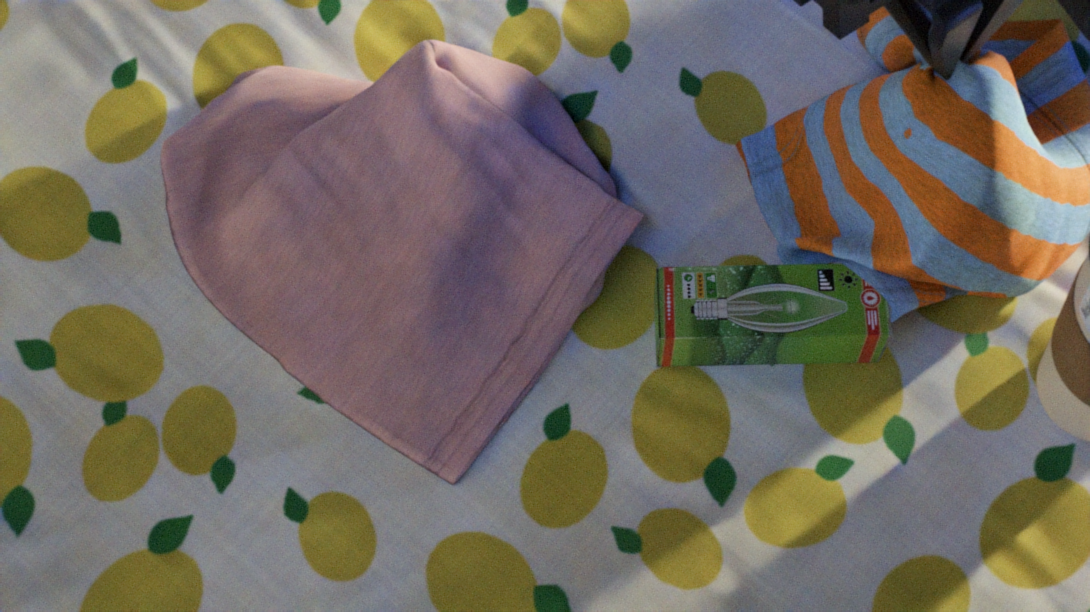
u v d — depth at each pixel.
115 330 0.904
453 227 0.889
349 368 0.880
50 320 0.906
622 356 0.896
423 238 0.890
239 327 0.899
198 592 0.853
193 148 0.914
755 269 0.872
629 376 0.892
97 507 0.869
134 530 0.865
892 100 0.831
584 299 0.896
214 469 0.876
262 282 0.902
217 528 0.865
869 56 0.958
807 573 0.853
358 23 0.970
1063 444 0.876
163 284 0.913
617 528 0.863
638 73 0.956
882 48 0.865
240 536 0.863
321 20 0.971
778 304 0.865
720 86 0.953
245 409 0.887
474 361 0.885
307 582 0.854
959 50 0.784
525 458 0.876
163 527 0.865
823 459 0.874
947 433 0.879
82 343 0.902
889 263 0.856
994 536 0.859
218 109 0.915
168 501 0.870
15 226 0.926
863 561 0.855
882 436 0.879
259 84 0.920
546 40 0.964
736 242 0.918
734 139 0.941
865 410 0.884
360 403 0.878
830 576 0.853
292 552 0.860
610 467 0.874
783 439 0.879
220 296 0.904
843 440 0.878
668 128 0.944
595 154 0.938
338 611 0.849
